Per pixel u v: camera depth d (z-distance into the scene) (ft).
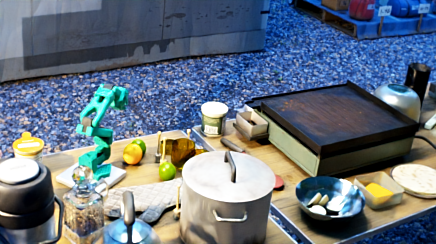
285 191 6.089
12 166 4.044
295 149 6.438
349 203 5.837
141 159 6.382
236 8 15.624
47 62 13.516
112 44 14.192
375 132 6.589
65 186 5.784
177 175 6.170
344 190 5.919
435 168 6.796
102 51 14.132
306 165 6.305
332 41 18.277
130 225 4.264
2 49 12.777
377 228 5.647
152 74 14.662
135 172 6.142
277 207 5.821
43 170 4.119
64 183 5.786
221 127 6.915
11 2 12.376
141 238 4.444
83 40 13.725
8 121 11.804
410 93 7.488
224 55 16.222
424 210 5.991
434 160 6.968
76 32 13.548
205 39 15.552
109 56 14.298
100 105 5.651
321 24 19.753
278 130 6.672
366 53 17.579
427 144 7.327
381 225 5.692
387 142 6.578
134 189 5.707
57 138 11.426
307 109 6.952
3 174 3.953
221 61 15.807
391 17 19.720
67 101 12.872
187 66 15.313
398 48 18.369
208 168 4.983
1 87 13.174
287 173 6.408
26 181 3.957
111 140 5.966
